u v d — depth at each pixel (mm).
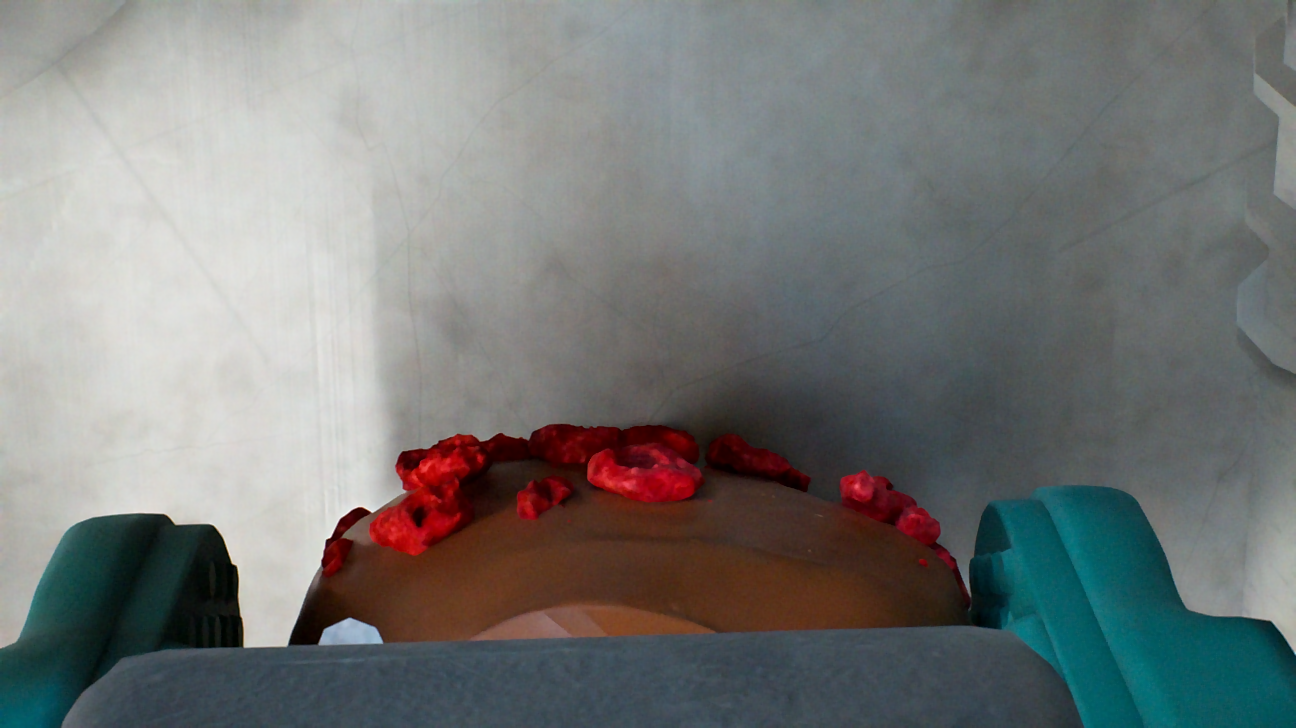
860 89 180
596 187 183
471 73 180
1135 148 181
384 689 70
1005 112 180
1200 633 140
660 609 142
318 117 181
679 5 178
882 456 189
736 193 183
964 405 188
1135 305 185
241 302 186
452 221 184
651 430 169
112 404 189
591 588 144
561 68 180
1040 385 187
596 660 72
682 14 178
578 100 180
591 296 186
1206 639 139
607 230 184
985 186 182
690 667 71
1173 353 186
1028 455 189
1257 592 178
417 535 152
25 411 189
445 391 188
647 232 184
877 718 68
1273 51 159
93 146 182
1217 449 189
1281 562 174
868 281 185
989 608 166
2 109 181
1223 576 192
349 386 188
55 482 191
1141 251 184
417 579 152
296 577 194
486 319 186
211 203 184
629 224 184
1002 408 188
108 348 188
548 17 178
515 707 69
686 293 185
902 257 184
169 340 187
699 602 144
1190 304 185
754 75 180
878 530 160
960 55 179
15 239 185
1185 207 182
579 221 184
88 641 143
